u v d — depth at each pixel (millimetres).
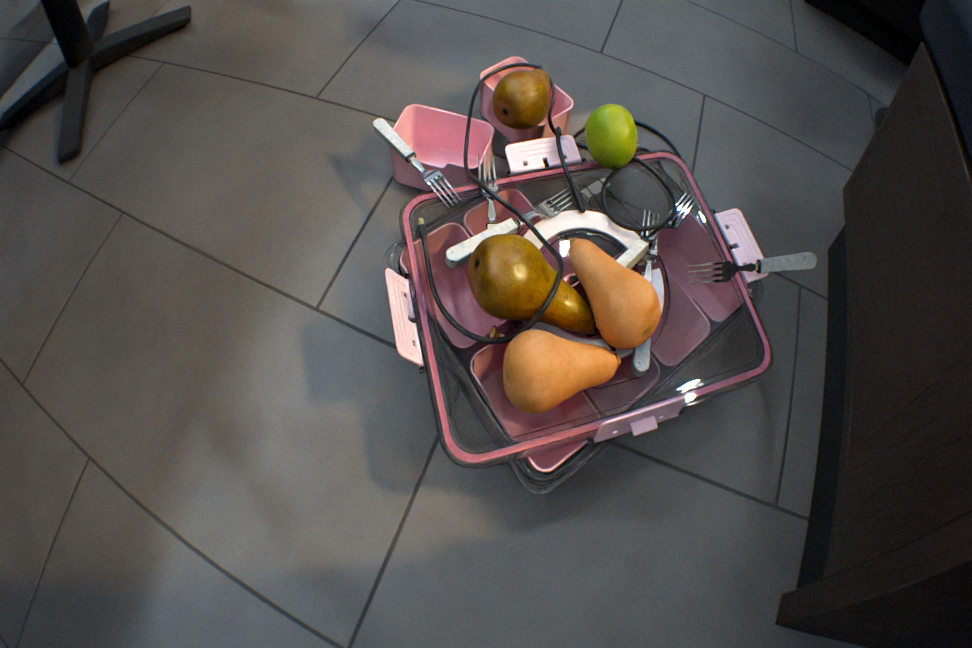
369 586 535
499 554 556
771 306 704
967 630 337
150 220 746
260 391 630
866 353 515
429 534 564
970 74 347
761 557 549
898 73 1054
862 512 422
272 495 574
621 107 635
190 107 864
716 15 1045
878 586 346
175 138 827
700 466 602
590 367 518
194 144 819
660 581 542
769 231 765
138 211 754
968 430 290
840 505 472
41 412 592
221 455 591
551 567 550
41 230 739
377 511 573
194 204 759
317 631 509
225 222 744
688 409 634
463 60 912
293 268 710
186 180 782
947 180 391
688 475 597
